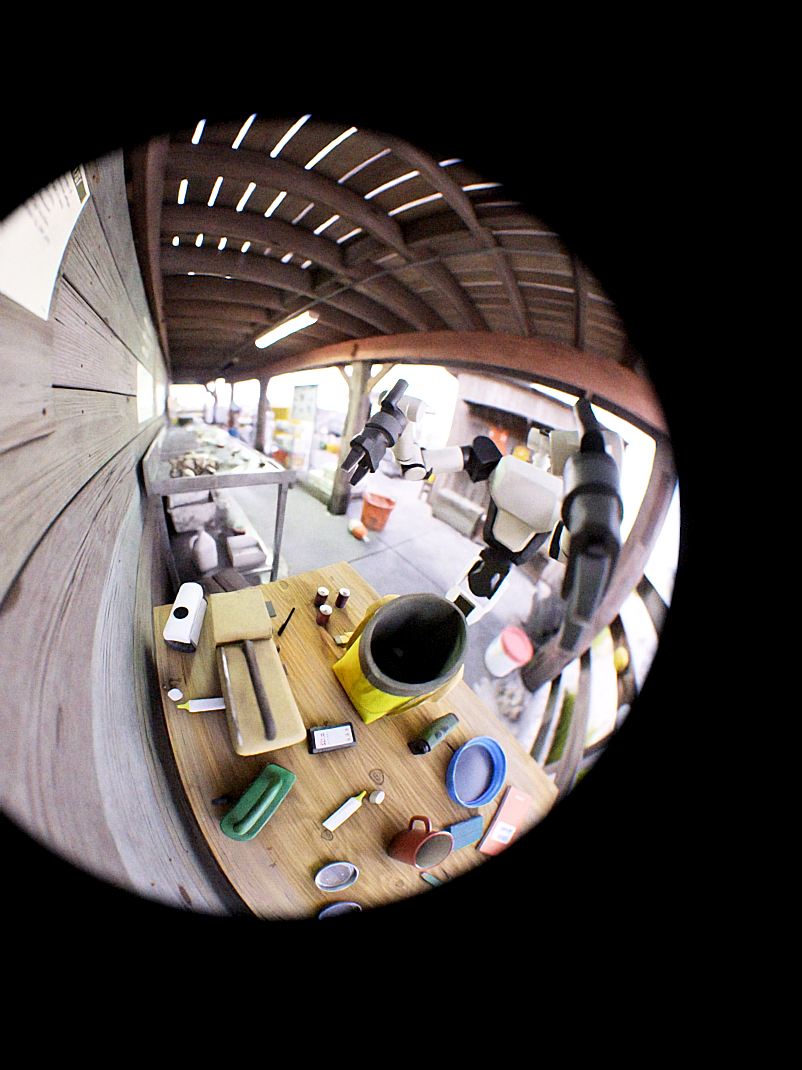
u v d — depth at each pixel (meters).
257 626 0.360
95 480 0.367
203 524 1.796
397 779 0.184
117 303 0.319
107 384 0.401
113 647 0.299
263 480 1.096
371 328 1.680
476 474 0.546
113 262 0.192
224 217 0.363
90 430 0.332
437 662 0.340
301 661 0.459
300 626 0.552
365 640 0.302
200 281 0.985
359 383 2.037
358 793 0.175
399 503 3.467
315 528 2.500
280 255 0.768
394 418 0.431
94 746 0.111
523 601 1.370
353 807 0.145
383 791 0.168
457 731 0.238
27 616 0.115
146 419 1.098
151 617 0.674
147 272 0.458
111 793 0.072
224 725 0.308
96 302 0.213
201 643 0.476
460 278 0.485
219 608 0.386
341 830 0.107
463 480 2.832
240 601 0.407
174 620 0.429
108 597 0.349
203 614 0.510
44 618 0.142
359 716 0.330
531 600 1.353
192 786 0.181
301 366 2.844
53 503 0.204
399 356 1.449
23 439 0.123
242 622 0.365
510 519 0.408
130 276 0.328
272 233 0.482
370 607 0.391
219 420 9.457
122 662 0.312
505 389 1.750
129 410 0.669
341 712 0.342
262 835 0.106
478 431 2.395
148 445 1.181
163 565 1.286
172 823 0.101
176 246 0.561
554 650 0.508
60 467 0.224
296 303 1.337
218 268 0.752
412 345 1.292
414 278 0.697
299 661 0.459
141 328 0.675
